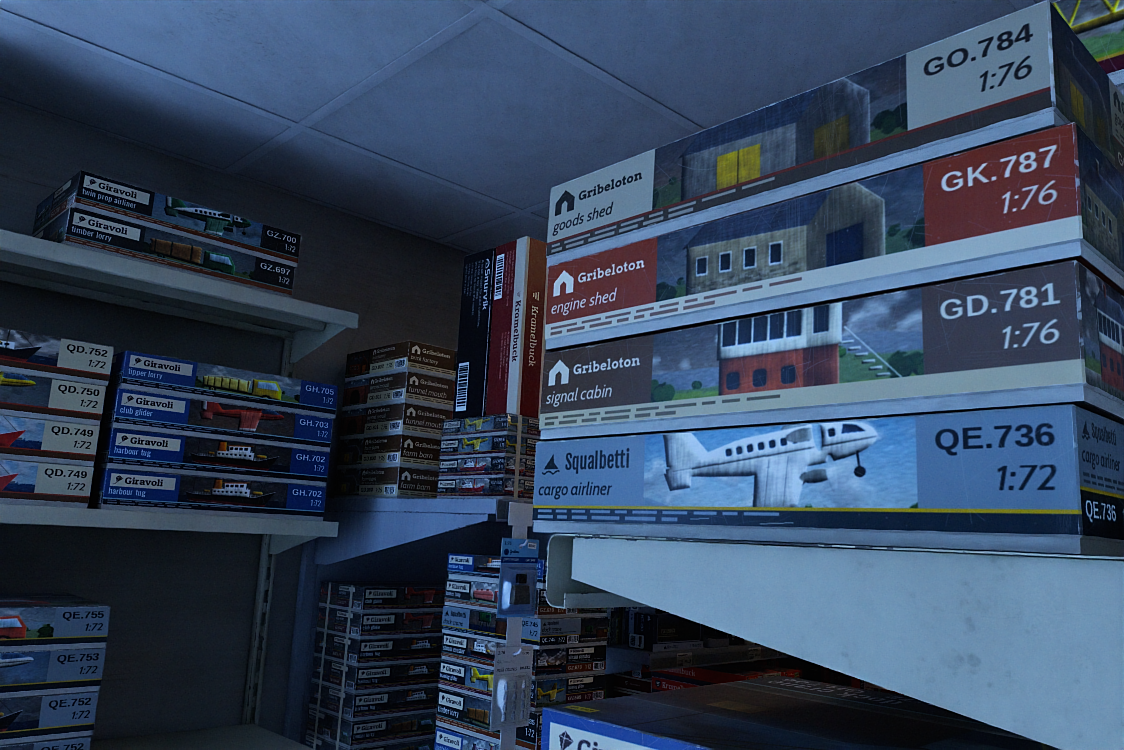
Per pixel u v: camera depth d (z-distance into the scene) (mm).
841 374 394
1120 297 368
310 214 2173
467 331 1837
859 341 390
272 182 2075
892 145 394
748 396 428
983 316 353
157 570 1838
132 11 1403
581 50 1454
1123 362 361
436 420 1979
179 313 1901
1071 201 335
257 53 1510
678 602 428
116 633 1772
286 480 1740
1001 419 339
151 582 1828
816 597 376
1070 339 328
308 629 2026
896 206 387
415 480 1923
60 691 1430
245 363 2017
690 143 485
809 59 1446
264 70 1565
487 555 1812
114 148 1865
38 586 1685
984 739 505
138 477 1546
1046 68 350
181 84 1624
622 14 1348
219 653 1909
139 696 1789
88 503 1486
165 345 1897
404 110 1689
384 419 1971
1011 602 320
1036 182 346
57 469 1459
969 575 332
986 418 343
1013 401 340
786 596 386
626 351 493
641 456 472
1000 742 499
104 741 1702
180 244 1640
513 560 1604
